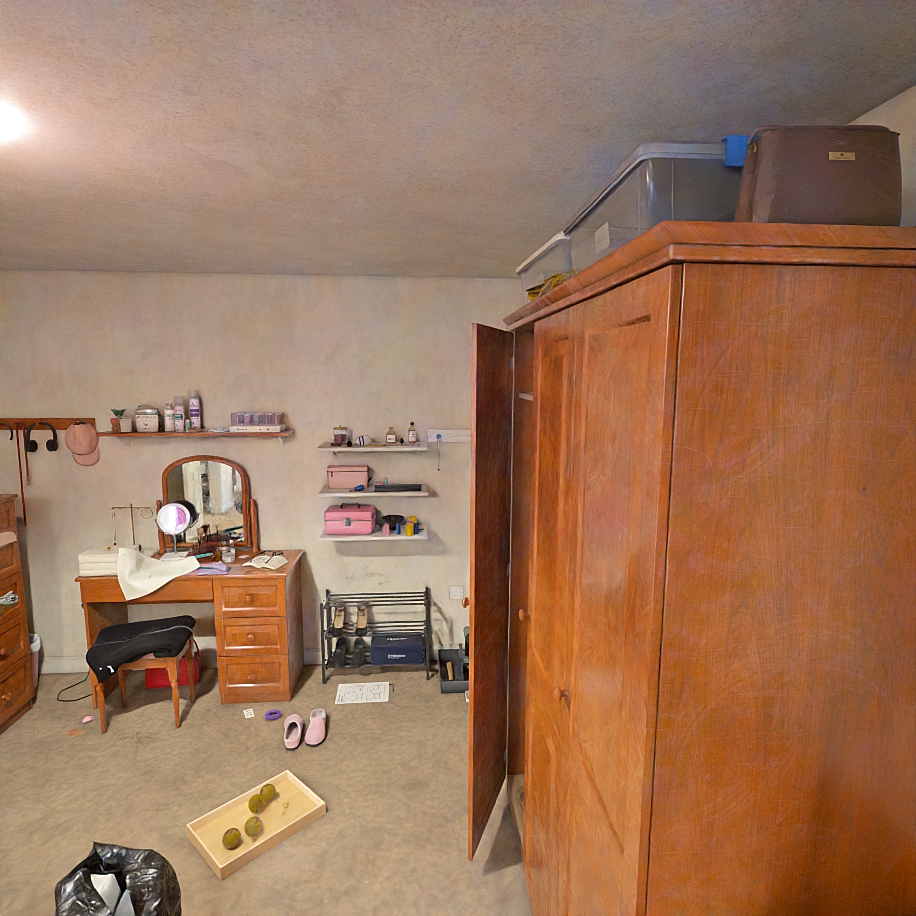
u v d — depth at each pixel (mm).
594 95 1190
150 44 1013
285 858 2219
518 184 1751
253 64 1077
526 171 1638
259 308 3381
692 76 1112
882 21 937
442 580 3706
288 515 3567
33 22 951
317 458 3532
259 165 1602
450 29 964
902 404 909
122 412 3359
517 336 2276
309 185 1770
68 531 3475
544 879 1727
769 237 831
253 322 3390
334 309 3416
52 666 3569
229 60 1064
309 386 3467
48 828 2359
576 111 1263
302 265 3088
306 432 3504
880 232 843
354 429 3525
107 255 2850
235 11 919
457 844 2289
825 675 966
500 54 1039
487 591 2123
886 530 937
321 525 3593
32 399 3353
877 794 1008
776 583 935
